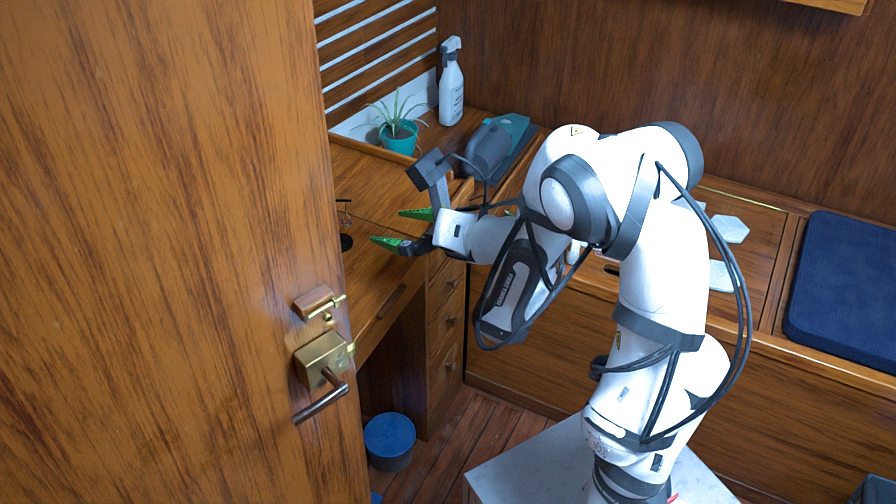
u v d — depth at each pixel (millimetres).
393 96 2185
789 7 1724
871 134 1817
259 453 1083
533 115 2233
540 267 1090
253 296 902
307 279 953
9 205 640
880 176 1871
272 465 1122
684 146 919
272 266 897
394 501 1936
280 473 1148
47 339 737
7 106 597
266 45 730
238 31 701
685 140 924
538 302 1249
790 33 1758
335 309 1025
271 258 889
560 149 987
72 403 800
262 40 724
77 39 606
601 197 870
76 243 703
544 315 1879
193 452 980
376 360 1919
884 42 1679
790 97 1851
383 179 1697
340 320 1046
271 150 803
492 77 2216
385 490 1959
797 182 1982
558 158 919
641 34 1926
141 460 921
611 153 892
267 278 902
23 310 702
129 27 630
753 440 1814
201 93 709
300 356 1005
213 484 1047
